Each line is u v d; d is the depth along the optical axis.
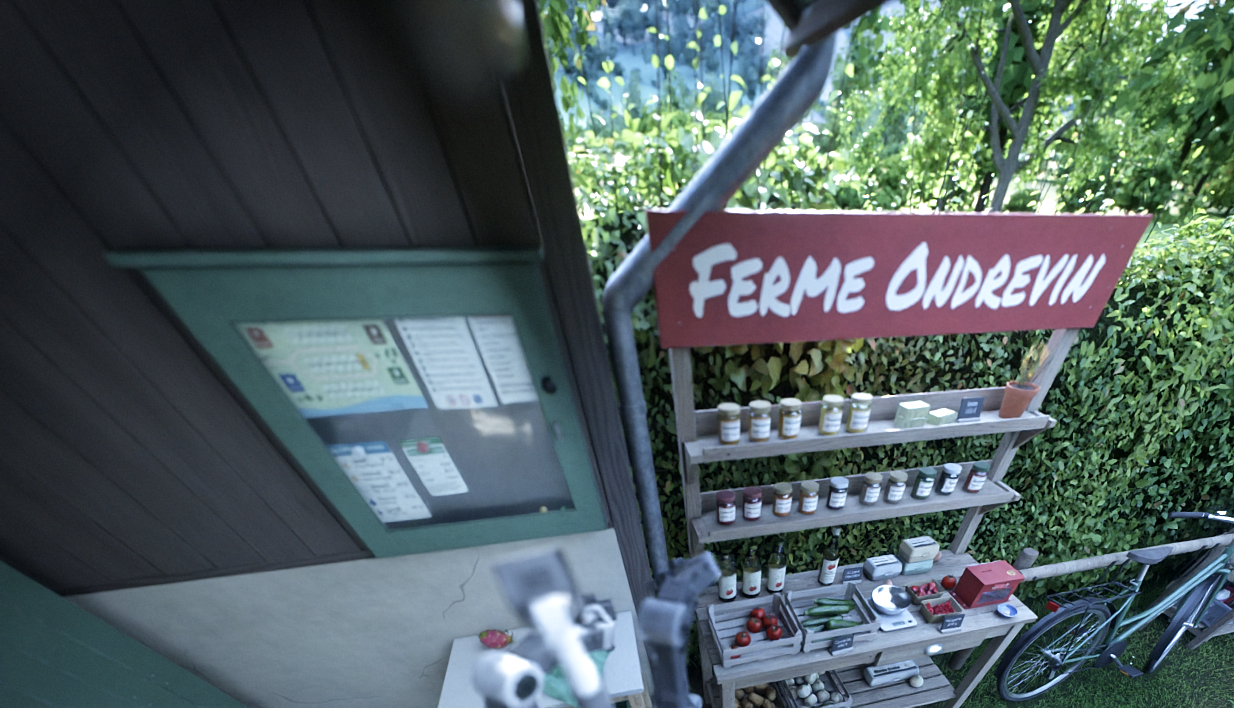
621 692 1.436
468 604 1.499
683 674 0.897
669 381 1.485
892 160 31.393
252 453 1.021
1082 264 1.190
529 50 0.709
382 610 1.430
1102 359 1.660
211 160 0.711
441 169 0.778
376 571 1.322
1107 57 11.962
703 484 1.748
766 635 1.625
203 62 0.647
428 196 0.797
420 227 0.823
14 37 0.599
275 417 0.931
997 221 1.065
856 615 1.715
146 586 1.184
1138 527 2.829
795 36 0.811
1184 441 2.373
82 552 1.084
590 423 1.159
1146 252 1.633
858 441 1.333
